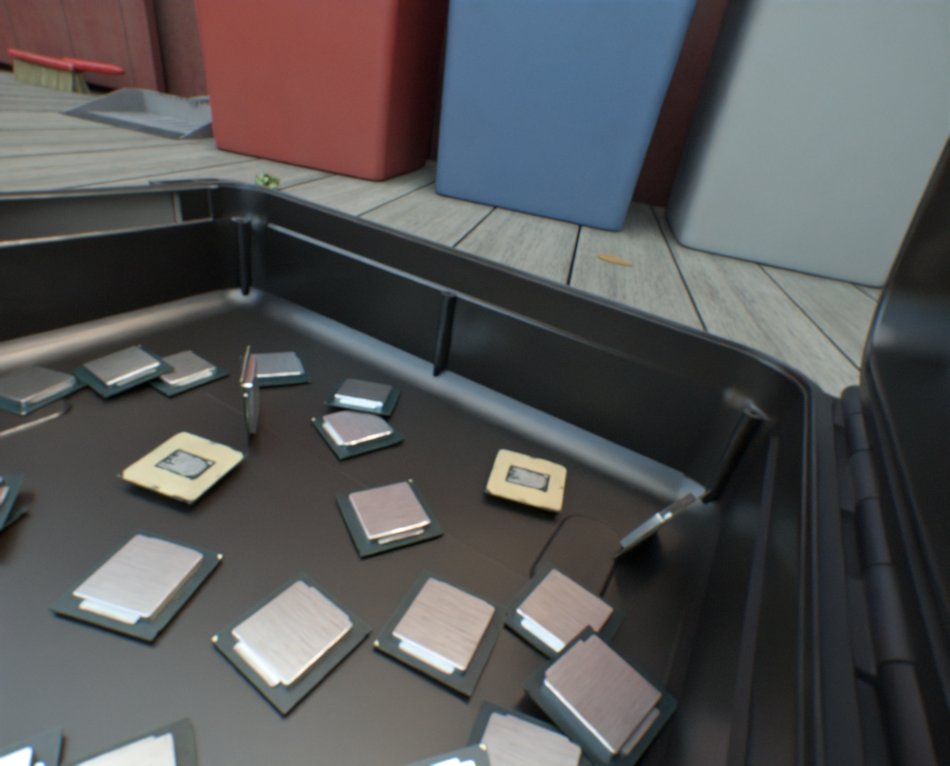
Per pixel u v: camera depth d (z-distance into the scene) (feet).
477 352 1.064
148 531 0.684
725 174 2.566
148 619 0.568
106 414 0.871
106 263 1.043
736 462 0.837
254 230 1.259
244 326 1.217
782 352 1.669
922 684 0.315
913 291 0.680
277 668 0.539
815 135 2.410
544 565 0.735
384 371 1.140
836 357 1.709
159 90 4.165
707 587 0.701
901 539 0.398
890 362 0.650
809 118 2.384
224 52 2.799
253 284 1.325
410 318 1.121
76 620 0.570
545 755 0.497
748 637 0.446
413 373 1.135
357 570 0.685
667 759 0.504
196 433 0.867
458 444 0.958
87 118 3.231
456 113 2.697
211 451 0.805
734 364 0.833
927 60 2.211
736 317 1.905
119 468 0.771
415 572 0.697
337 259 1.167
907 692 0.317
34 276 0.949
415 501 0.784
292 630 0.577
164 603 0.587
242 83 2.857
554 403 1.015
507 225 2.576
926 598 0.343
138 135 3.077
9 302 0.931
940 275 0.661
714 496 0.889
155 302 1.159
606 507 0.872
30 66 4.077
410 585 0.678
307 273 1.230
